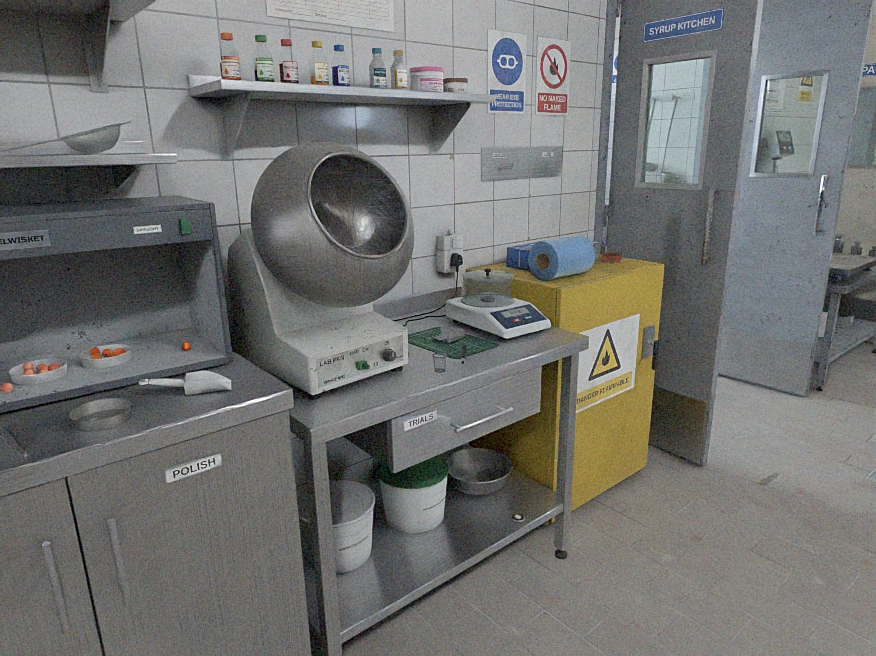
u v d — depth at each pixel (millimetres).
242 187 1653
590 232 2703
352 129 1832
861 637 1697
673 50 2349
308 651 1372
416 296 2110
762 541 2111
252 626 1259
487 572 1981
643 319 2269
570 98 2434
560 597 1865
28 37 1290
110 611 1060
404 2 1859
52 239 1079
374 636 1731
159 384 1157
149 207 1163
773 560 2014
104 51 1285
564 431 1909
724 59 2202
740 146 2214
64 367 1218
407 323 1986
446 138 1979
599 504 2345
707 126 2295
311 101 1730
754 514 2265
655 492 2419
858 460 2634
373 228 1588
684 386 2580
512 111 2238
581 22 2384
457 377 1511
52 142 1345
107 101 1408
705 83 3401
